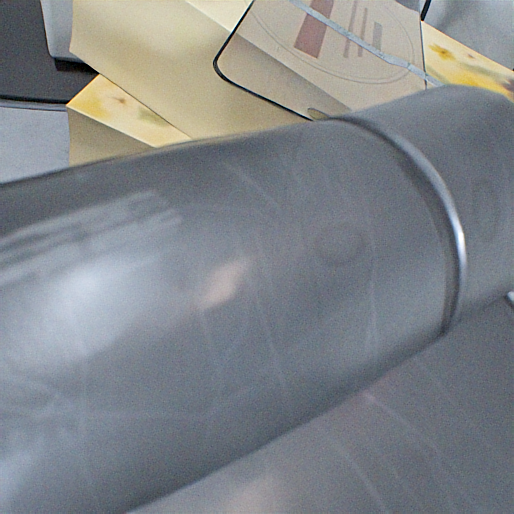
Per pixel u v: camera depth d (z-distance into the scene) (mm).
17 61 346
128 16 148
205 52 140
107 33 156
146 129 154
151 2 140
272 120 141
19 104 324
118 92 162
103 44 159
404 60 157
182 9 135
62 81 349
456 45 191
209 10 133
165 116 160
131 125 153
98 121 149
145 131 153
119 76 162
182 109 156
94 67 165
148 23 146
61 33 333
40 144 245
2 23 367
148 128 155
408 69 154
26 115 256
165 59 149
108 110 154
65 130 258
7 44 354
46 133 252
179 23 139
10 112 253
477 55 191
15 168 230
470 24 505
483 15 491
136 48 153
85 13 156
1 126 244
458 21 519
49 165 238
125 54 156
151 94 159
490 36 485
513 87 180
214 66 113
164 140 154
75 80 355
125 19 149
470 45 506
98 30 157
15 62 344
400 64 154
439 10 541
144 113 159
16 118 252
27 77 338
